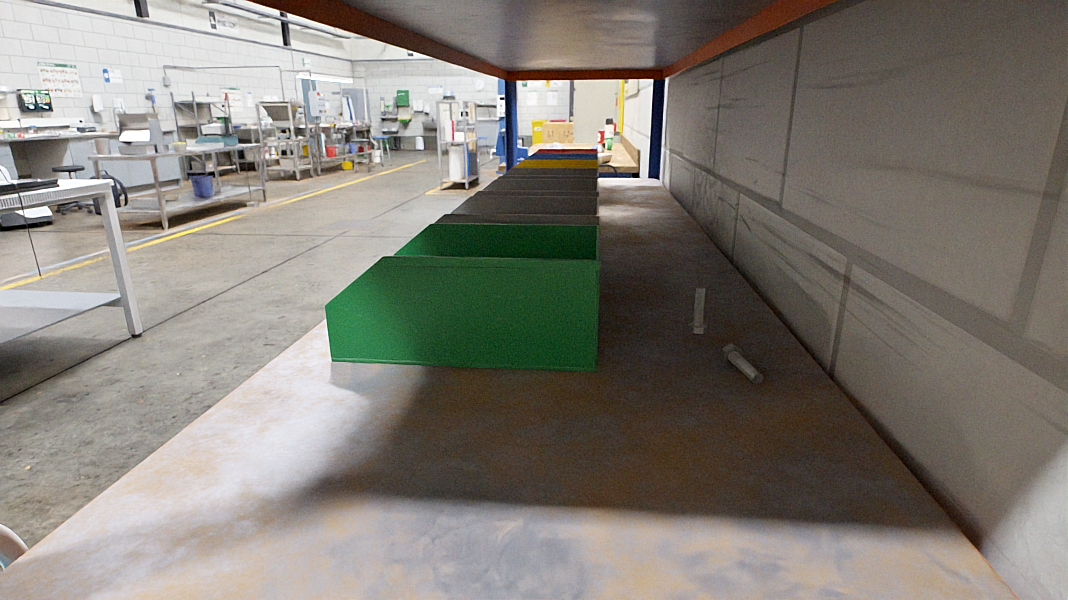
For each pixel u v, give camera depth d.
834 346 0.523
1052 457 0.270
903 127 0.413
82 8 8.260
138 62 9.340
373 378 0.495
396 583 0.280
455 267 0.488
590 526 0.318
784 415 0.431
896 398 0.412
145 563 0.292
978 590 0.272
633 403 0.451
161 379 2.663
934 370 0.367
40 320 2.739
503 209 0.831
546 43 1.078
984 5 0.327
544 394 0.466
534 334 0.499
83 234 5.873
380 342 0.517
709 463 0.374
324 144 15.902
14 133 6.850
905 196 0.408
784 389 0.471
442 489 0.350
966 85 0.342
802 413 0.434
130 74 9.186
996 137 0.315
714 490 0.347
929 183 0.379
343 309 0.511
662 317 0.636
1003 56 0.311
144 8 9.281
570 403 0.451
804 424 0.419
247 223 6.377
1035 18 0.288
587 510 0.331
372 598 0.271
